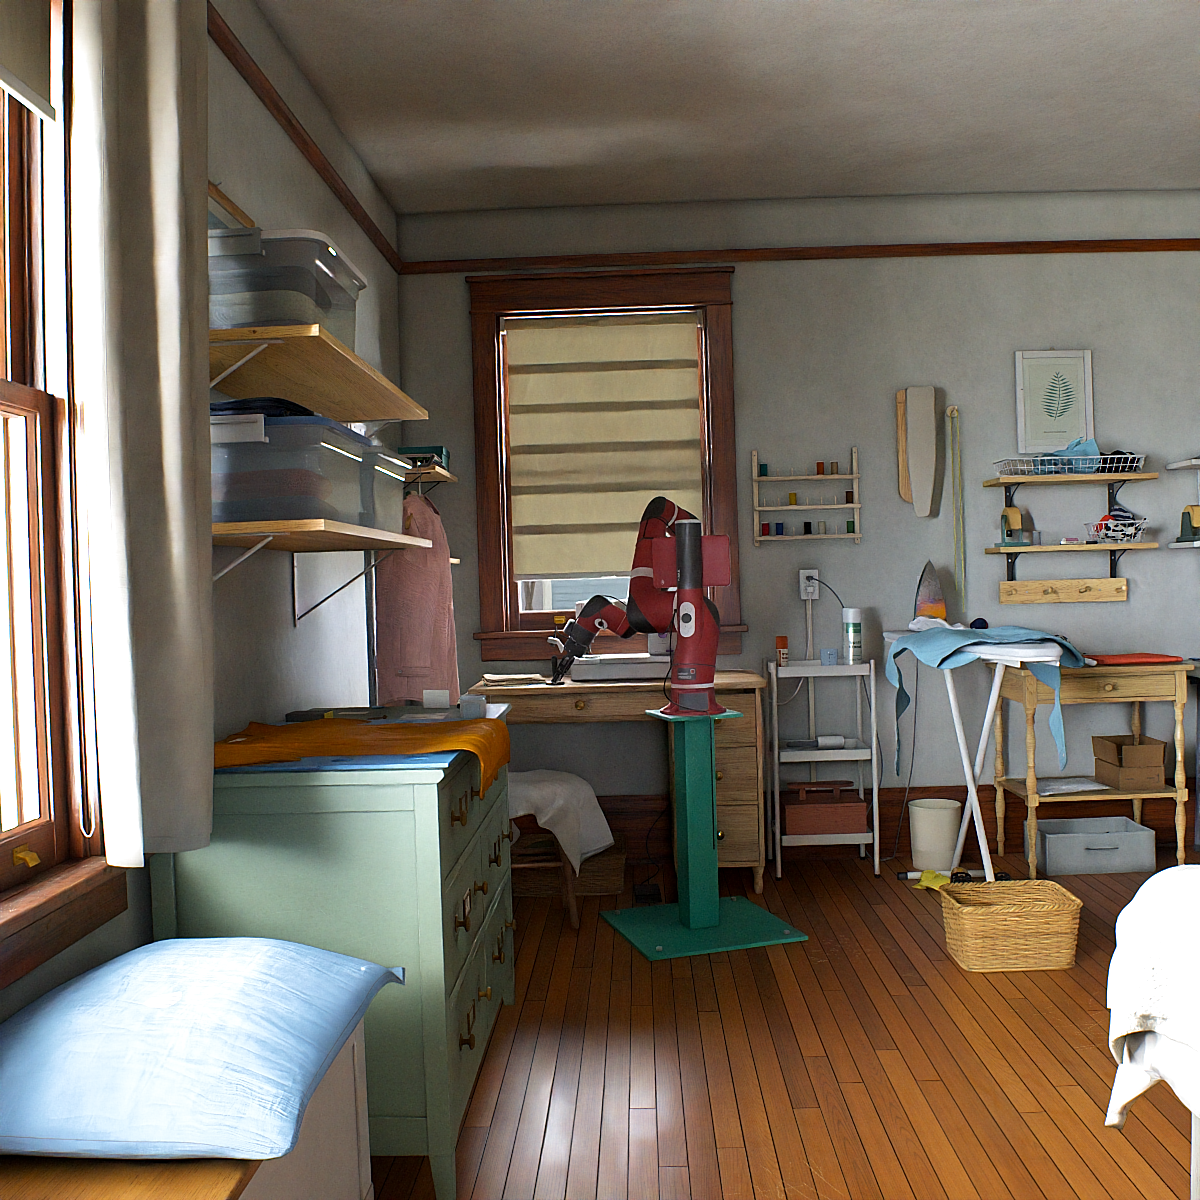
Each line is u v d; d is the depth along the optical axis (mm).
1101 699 4136
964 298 4582
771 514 4616
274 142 3030
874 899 4002
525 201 4539
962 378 4586
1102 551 4578
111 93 1737
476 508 4651
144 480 1808
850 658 4310
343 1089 1822
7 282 1841
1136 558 4575
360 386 2573
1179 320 4557
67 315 1890
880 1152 2225
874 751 4283
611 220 4620
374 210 4234
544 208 4627
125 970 1644
